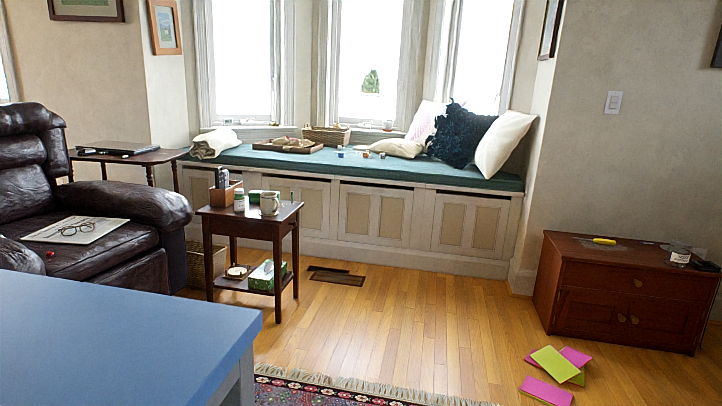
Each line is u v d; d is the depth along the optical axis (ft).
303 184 9.100
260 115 11.332
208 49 10.060
